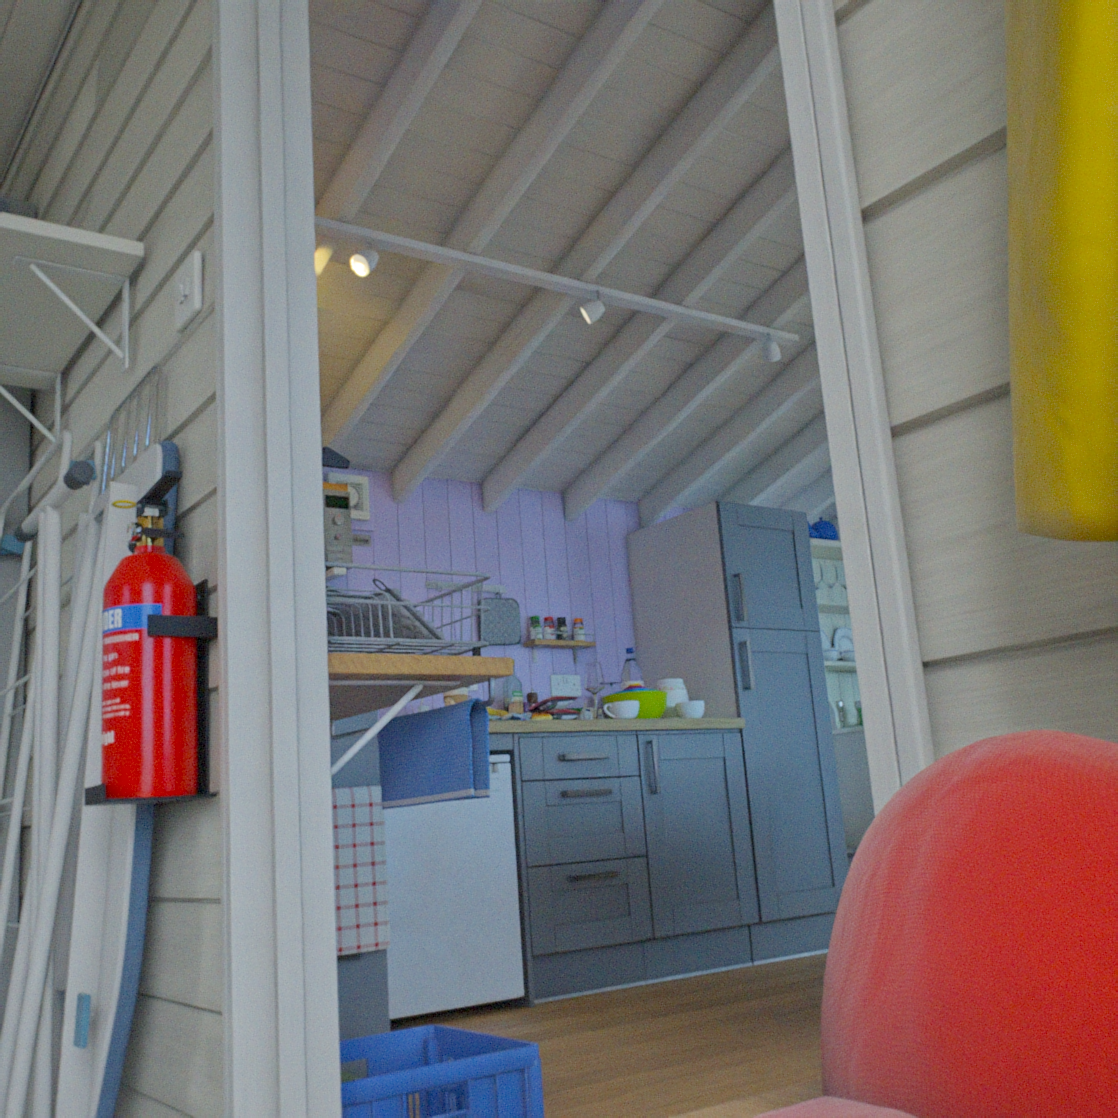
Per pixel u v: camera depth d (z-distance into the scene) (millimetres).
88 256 1793
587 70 2967
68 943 1638
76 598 1706
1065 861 287
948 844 310
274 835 1363
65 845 1542
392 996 3512
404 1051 1814
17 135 2734
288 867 1362
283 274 1522
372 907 2445
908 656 598
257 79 1573
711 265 3759
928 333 618
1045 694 554
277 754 1383
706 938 4308
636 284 3921
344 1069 2405
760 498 5266
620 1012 3550
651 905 4124
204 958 1430
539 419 4504
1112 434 392
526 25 2923
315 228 3165
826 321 656
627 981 4073
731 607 4641
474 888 3742
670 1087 2529
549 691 4791
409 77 2871
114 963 1450
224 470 1437
